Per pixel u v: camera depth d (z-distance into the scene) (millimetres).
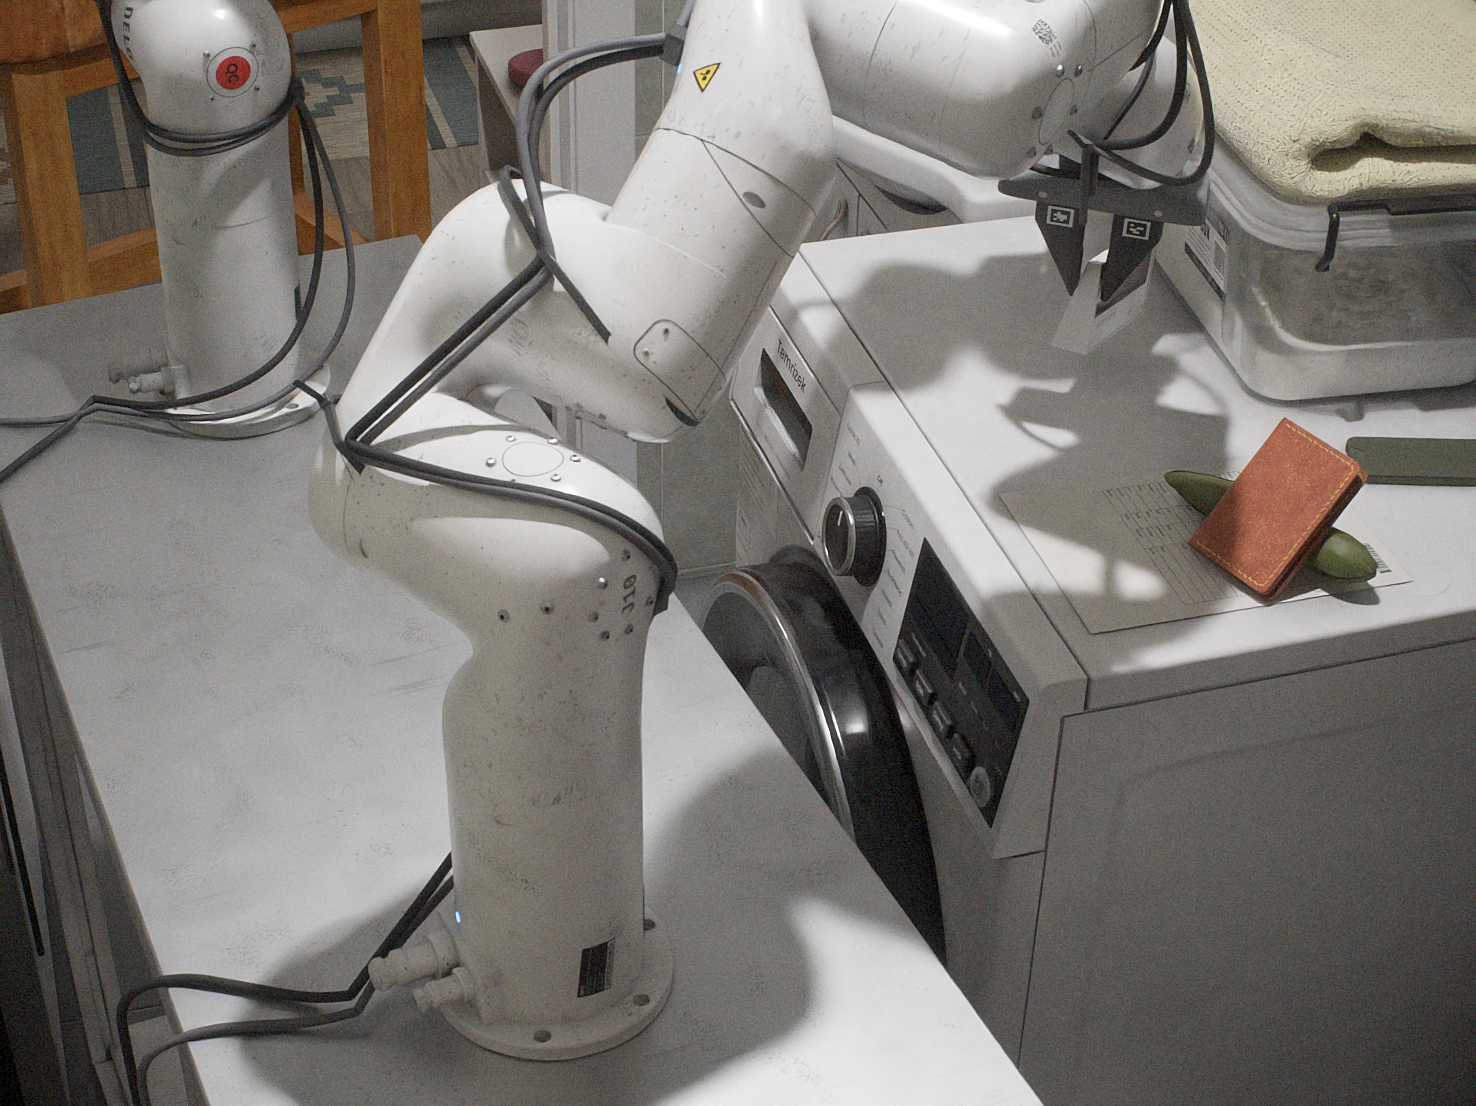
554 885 1140
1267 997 1761
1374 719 1619
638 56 1111
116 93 4267
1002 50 1087
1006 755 1558
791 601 1844
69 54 2712
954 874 1684
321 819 1332
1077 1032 1713
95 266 3266
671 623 1488
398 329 1099
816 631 1812
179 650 1456
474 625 1060
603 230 1069
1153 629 1559
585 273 1061
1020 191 1629
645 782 1364
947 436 1748
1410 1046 1852
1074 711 1530
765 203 1061
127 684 1427
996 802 1573
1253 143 1701
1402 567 1620
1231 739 1588
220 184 1561
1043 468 1715
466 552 1046
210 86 1512
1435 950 1792
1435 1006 1832
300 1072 1176
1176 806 1614
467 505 1049
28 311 1798
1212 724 1574
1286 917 1715
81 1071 2358
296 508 1585
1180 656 1536
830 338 1862
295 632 1473
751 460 2040
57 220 2801
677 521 3025
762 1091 1173
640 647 1096
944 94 1097
